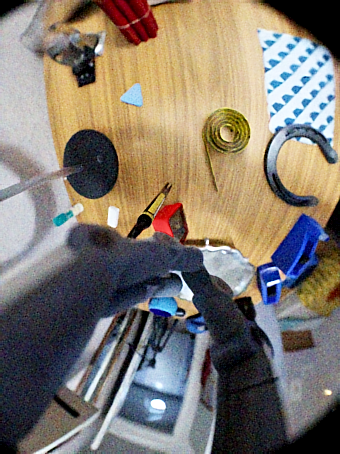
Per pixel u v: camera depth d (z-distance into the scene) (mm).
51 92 127
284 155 92
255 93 64
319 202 88
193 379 860
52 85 116
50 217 266
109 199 249
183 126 131
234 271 223
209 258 228
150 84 103
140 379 2224
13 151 140
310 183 86
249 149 114
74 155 191
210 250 212
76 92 126
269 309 980
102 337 526
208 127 120
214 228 205
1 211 148
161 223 170
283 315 803
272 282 164
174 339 3295
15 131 126
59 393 159
